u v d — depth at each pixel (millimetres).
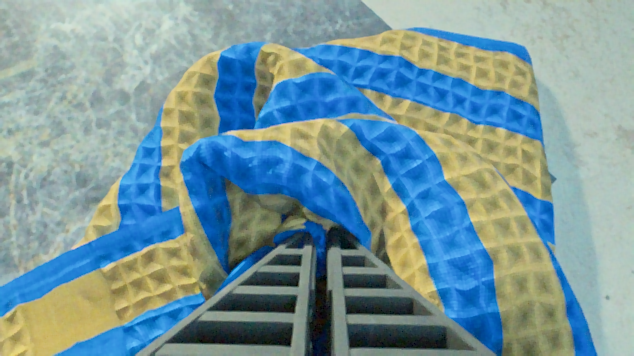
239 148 118
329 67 176
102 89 192
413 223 128
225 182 130
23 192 178
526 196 161
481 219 120
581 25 202
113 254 156
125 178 165
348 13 202
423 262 119
